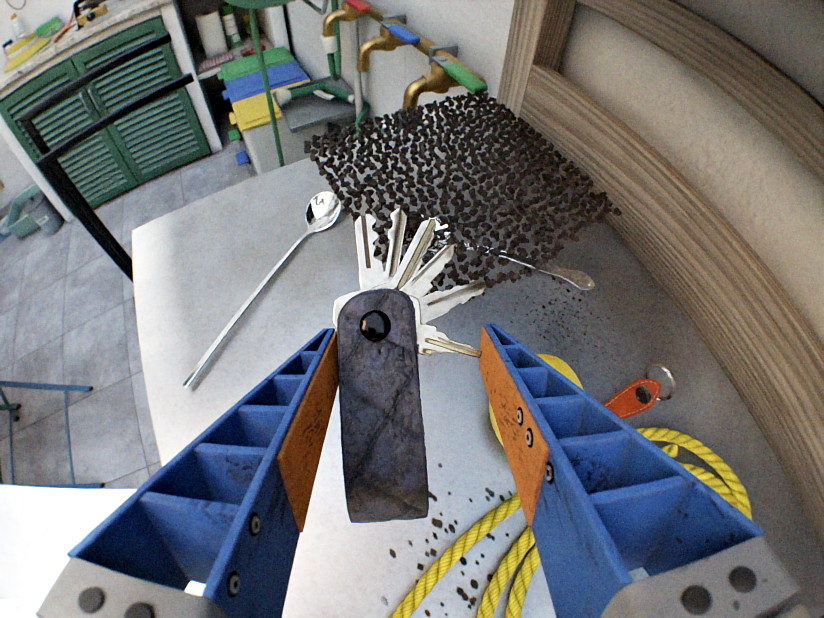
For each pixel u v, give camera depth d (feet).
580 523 0.171
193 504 0.175
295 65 4.261
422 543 0.696
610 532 0.185
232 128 5.985
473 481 0.762
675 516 0.182
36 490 0.884
